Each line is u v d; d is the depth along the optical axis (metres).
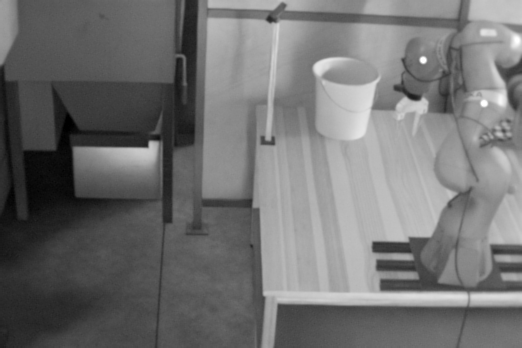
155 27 3.881
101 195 4.517
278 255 2.990
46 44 3.898
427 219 3.219
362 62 3.747
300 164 3.512
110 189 4.501
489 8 3.838
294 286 2.850
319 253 3.011
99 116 4.259
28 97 4.084
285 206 3.249
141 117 4.272
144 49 3.933
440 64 3.003
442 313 3.548
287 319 3.481
